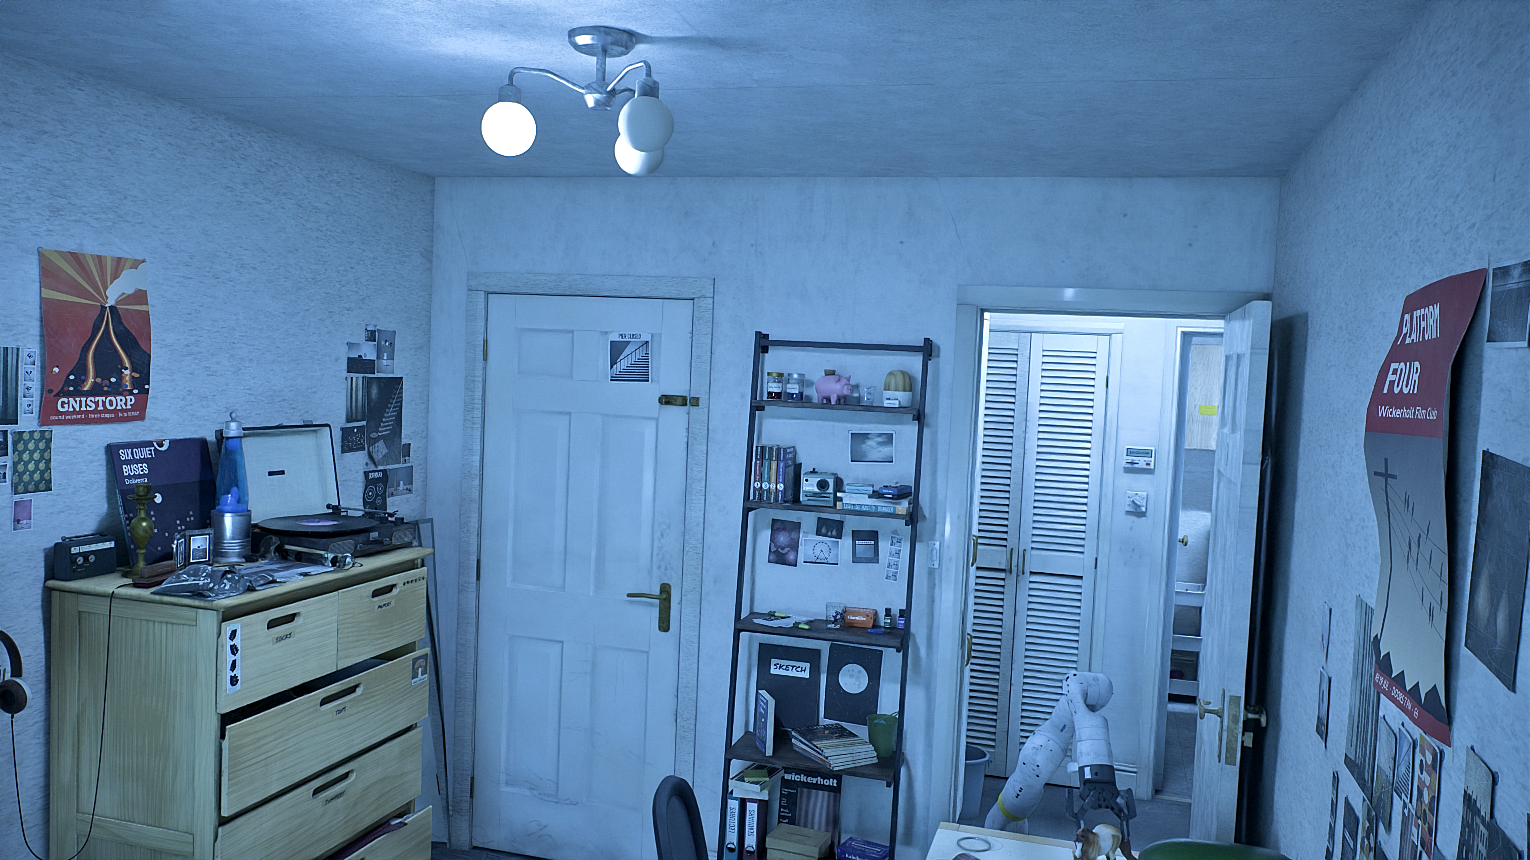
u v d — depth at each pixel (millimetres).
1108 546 5013
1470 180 1525
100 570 2765
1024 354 5092
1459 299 1500
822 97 2623
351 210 3707
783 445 3789
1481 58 1510
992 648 5196
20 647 2660
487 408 4132
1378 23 1909
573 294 4016
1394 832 1697
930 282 3674
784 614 3753
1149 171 3379
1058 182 3552
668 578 3970
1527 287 1276
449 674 4221
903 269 3696
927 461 3703
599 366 4008
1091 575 5056
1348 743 2019
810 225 3773
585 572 4056
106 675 2638
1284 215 3256
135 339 2906
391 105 2926
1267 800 2903
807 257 3781
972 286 3622
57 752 2723
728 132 3079
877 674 3774
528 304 4069
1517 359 1305
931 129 2922
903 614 3698
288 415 3481
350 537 3102
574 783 4105
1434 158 1709
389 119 3111
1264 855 1570
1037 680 5148
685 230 3893
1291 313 3011
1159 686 5045
